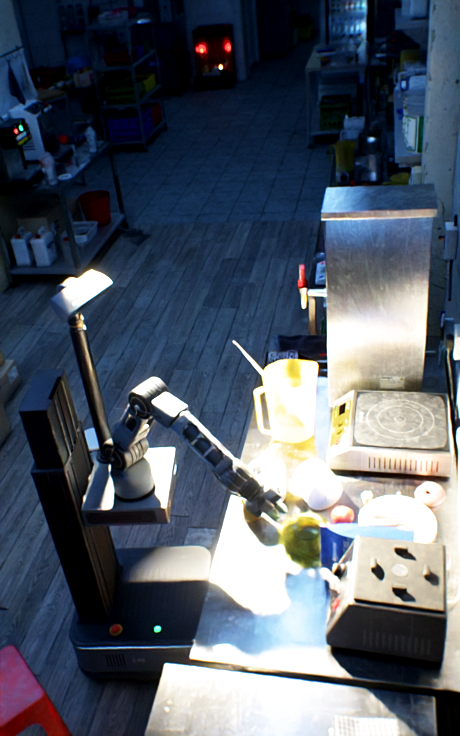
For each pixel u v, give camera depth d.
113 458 2.262
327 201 2.281
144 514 2.316
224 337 4.713
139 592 2.695
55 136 5.935
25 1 11.377
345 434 2.345
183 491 3.508
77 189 7.673
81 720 2.559
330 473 2.178
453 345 2.263
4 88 5.638
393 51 4.652
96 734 2.509
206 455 1.966
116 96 8.347
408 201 2.205
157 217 6.705
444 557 1.765
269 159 7.812
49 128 5.845
